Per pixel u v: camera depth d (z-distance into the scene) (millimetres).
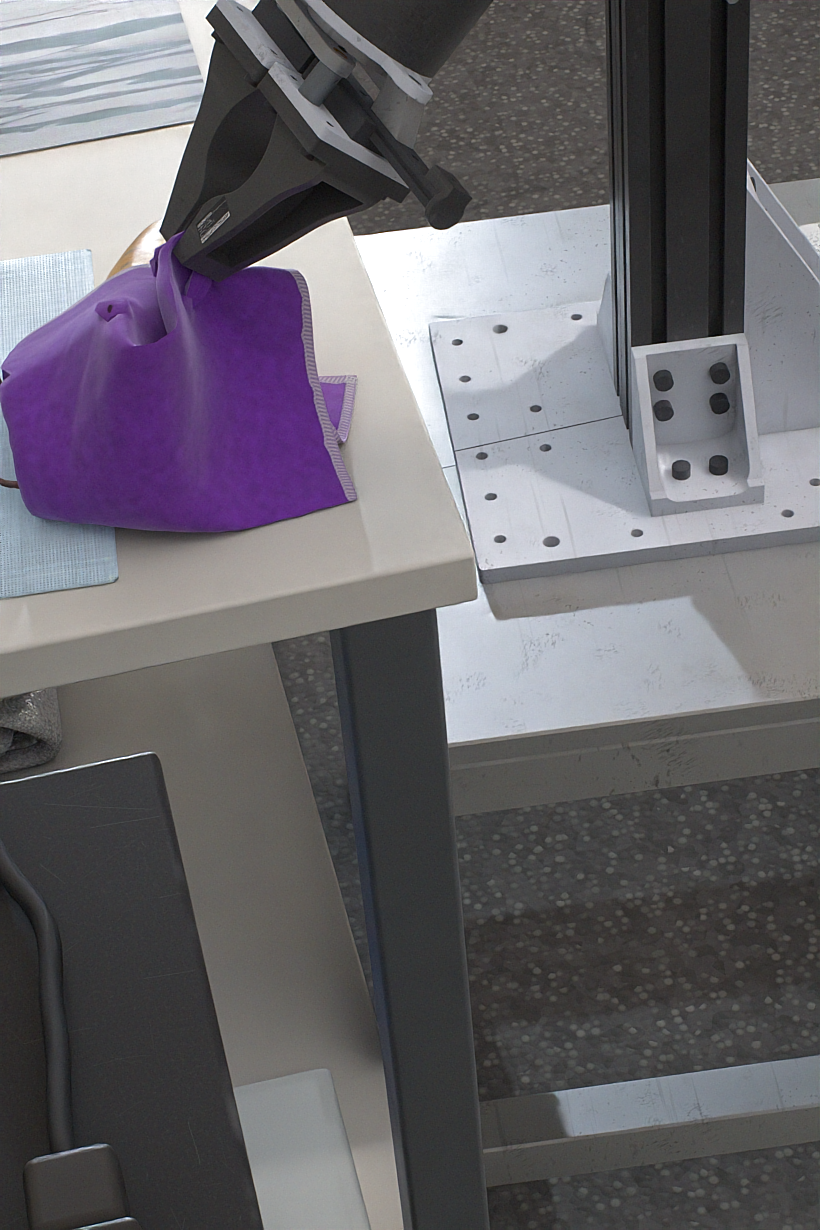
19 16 1172
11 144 1093
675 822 1866
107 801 698
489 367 1482
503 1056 1724
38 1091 628
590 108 2575
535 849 1857
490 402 1458
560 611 1342
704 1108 1513
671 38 1251
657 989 1756
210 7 1169
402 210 2466
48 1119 607
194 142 897
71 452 886
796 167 2473
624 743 1294
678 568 1360
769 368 1391
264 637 886
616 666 1309
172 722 1663
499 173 2501
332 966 1506
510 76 2630
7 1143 617
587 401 1452
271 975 1504
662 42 1261
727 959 1771
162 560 891
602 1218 1626
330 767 1931
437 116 2584
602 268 1562
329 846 1873
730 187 1311
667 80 1266
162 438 872
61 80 1128
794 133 2516
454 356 1492
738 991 1750
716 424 1401
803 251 1409
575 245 1582
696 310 1360
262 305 910
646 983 1760
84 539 900
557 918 1808
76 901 672
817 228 1576
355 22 842
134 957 657
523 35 2687
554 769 1299
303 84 848
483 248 1586
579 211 1608
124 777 704
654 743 1295
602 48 2657
